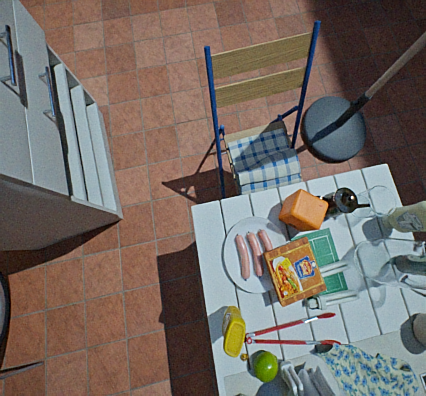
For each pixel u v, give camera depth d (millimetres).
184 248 1310
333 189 648
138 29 1655
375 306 580
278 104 1530
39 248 1284
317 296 558
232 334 432
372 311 577
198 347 1197
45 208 809
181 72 1577
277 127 990
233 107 1519
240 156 951
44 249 1300
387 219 608
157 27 1661
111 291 1254
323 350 554
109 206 1222
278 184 891
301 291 519
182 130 1478
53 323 1215
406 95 1556
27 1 1703
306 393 449
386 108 1531
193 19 1681
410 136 1486
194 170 1417
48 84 790
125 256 1296
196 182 1400
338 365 543
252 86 785
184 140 1463
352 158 1447
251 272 589
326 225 625
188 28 1662
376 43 1652
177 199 1375
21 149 622
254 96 815
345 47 1639
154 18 1679
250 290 567
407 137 1484
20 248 1151
